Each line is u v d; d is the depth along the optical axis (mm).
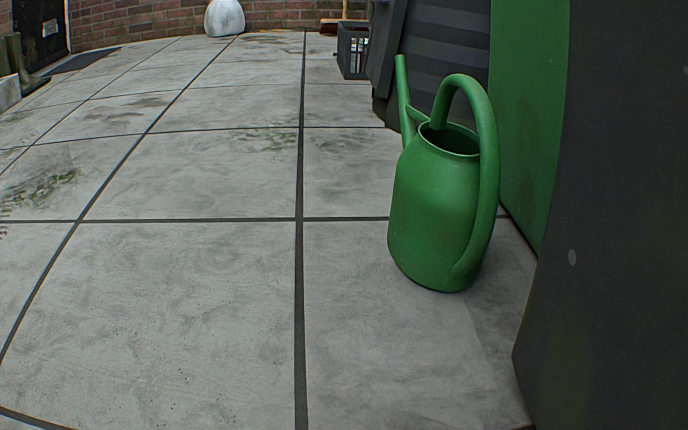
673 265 190
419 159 585
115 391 429
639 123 214
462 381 481
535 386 387
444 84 572
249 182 883
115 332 511
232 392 456
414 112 742
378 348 528
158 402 428
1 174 911
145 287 595
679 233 184
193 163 955
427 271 608
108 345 489
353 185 886
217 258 666
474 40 930
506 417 431
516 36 641
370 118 1237
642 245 223
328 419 435
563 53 506
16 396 379
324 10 2819
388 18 1062
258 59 1938
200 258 664
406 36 1044
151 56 2159
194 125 1167
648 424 195
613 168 251
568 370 321
